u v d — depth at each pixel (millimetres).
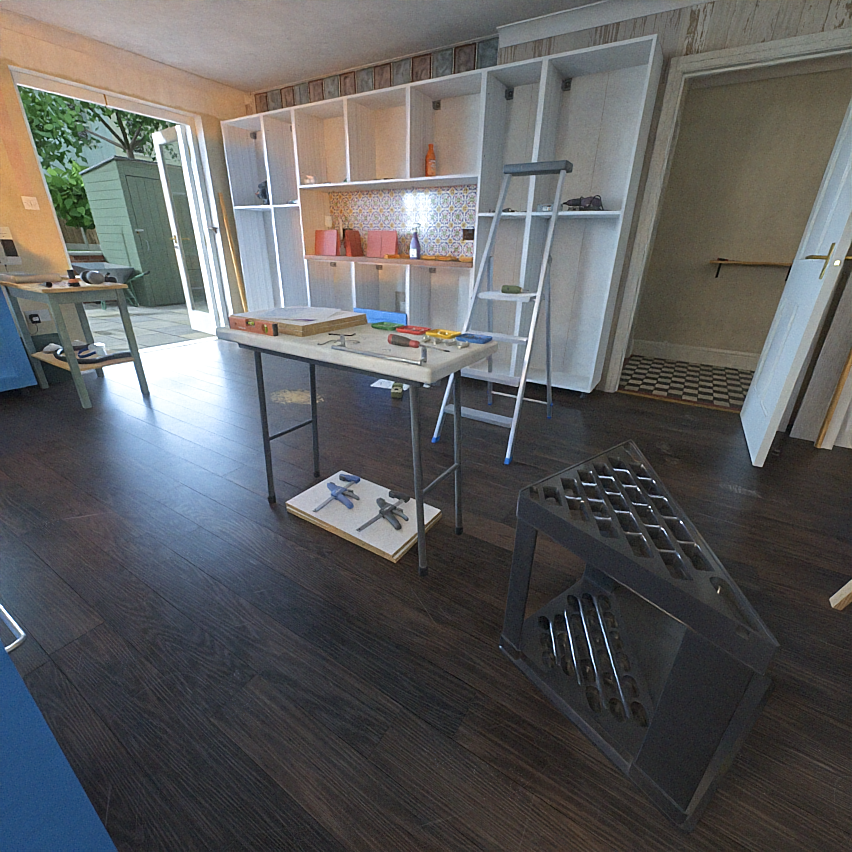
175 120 3846
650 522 900
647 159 2675
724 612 651
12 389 3015
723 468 2158
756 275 3730
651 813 829
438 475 2026
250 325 1452
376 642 1170
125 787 848
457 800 841
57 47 3020
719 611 650
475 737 950
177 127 4003
